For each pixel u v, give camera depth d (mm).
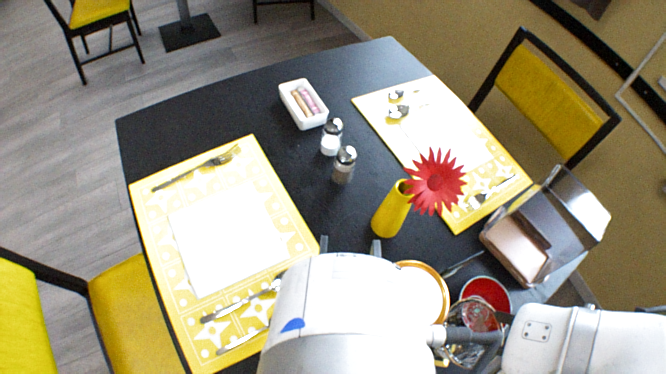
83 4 1492
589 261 1205
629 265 1006
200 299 467
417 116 720
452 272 411
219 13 2243
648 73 728
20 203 1262
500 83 998
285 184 597
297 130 669
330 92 741
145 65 1861
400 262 343
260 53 1984
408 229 570
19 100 1641
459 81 1576
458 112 744
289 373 99
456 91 1625
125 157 597
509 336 242
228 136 646
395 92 749
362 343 104
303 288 144
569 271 547
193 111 676
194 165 595
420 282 334
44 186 1332
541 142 1271
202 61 1906
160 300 461
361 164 637
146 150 610
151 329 683
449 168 351
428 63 1720
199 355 421
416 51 1762
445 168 351
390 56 846
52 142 1481
